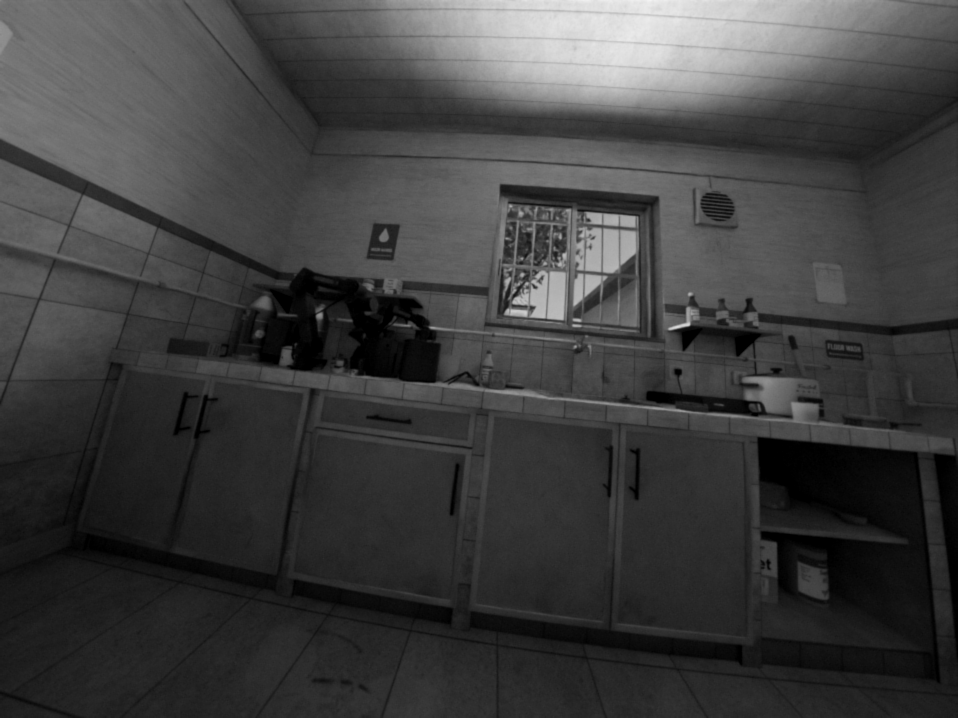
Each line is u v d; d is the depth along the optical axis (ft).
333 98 5.076
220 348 3.593
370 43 4.090
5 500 2.229
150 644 1.882
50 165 2.305
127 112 2.782
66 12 2.268
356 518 2.494
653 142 5.233
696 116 4.660
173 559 2.601
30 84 2.145
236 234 4.217
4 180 2.079
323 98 5.090
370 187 5.389
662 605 2.236
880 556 2.541
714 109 4.491
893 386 4.184
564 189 5.198
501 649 2.198
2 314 2.147
